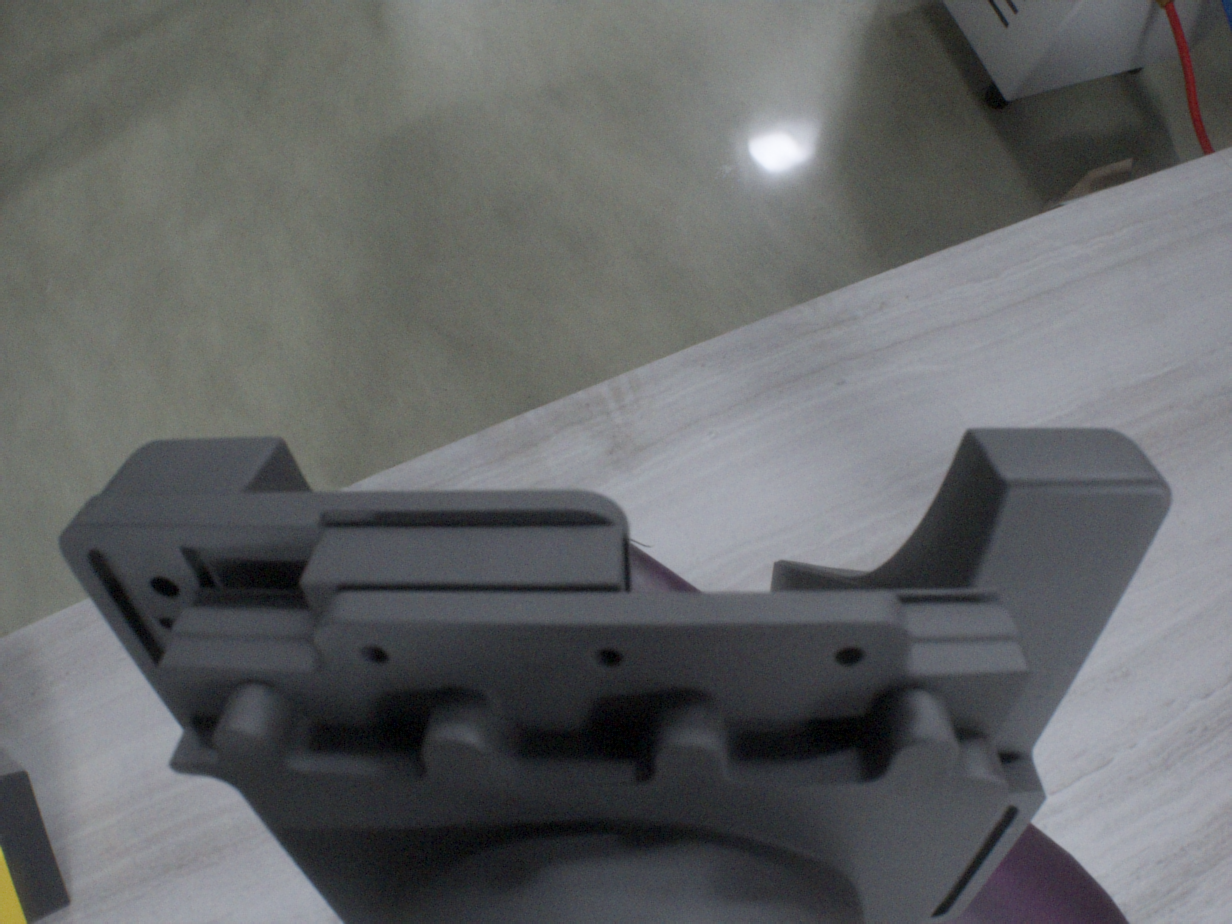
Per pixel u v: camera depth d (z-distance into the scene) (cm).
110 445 107.7
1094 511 7.4
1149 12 99.2
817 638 6.0
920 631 6.6
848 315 37.0
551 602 6.2
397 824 7.2
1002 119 121.9
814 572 14.7
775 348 36.6
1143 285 37.9
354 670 6.5
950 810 6.7
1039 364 36.9
